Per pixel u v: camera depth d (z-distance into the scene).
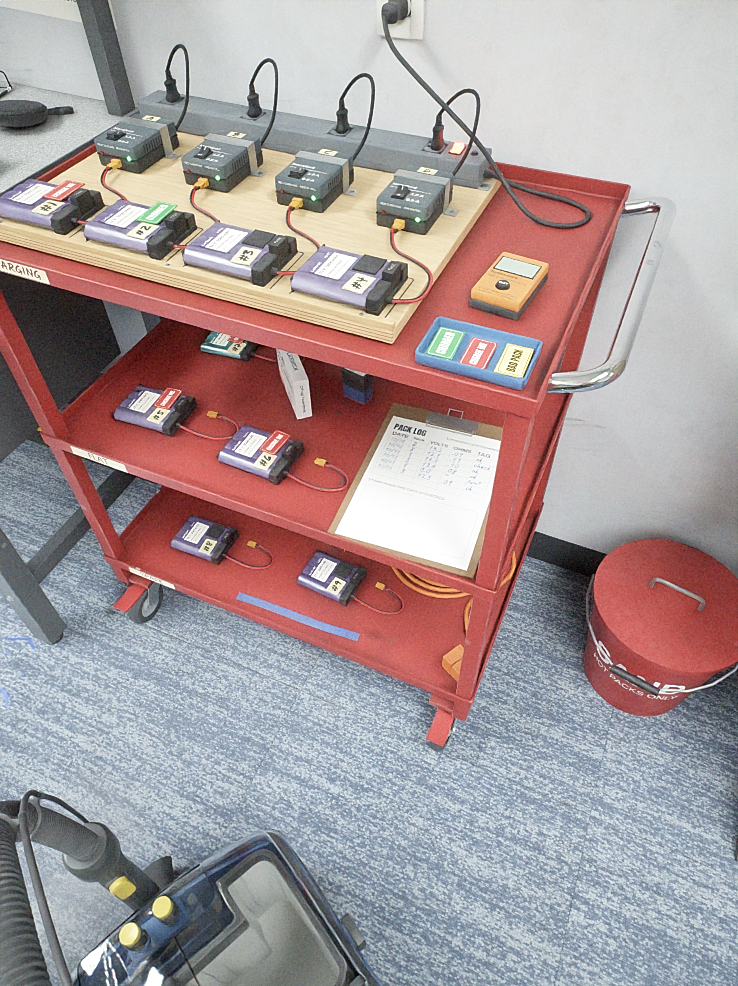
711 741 1.393
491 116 1.023
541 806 1.314
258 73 1.124
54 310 1.319
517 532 1.025
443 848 1.268
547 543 1.631
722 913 1.201
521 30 0.934
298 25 1.047
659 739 1.396
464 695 1.217
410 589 1.399
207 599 1.375
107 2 1.130
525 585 1.639
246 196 0.986
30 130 1.190
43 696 1.470
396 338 0.801
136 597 1.497
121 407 1.215
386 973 1.148
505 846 1.270
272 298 0.813
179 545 1.455
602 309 1.163
